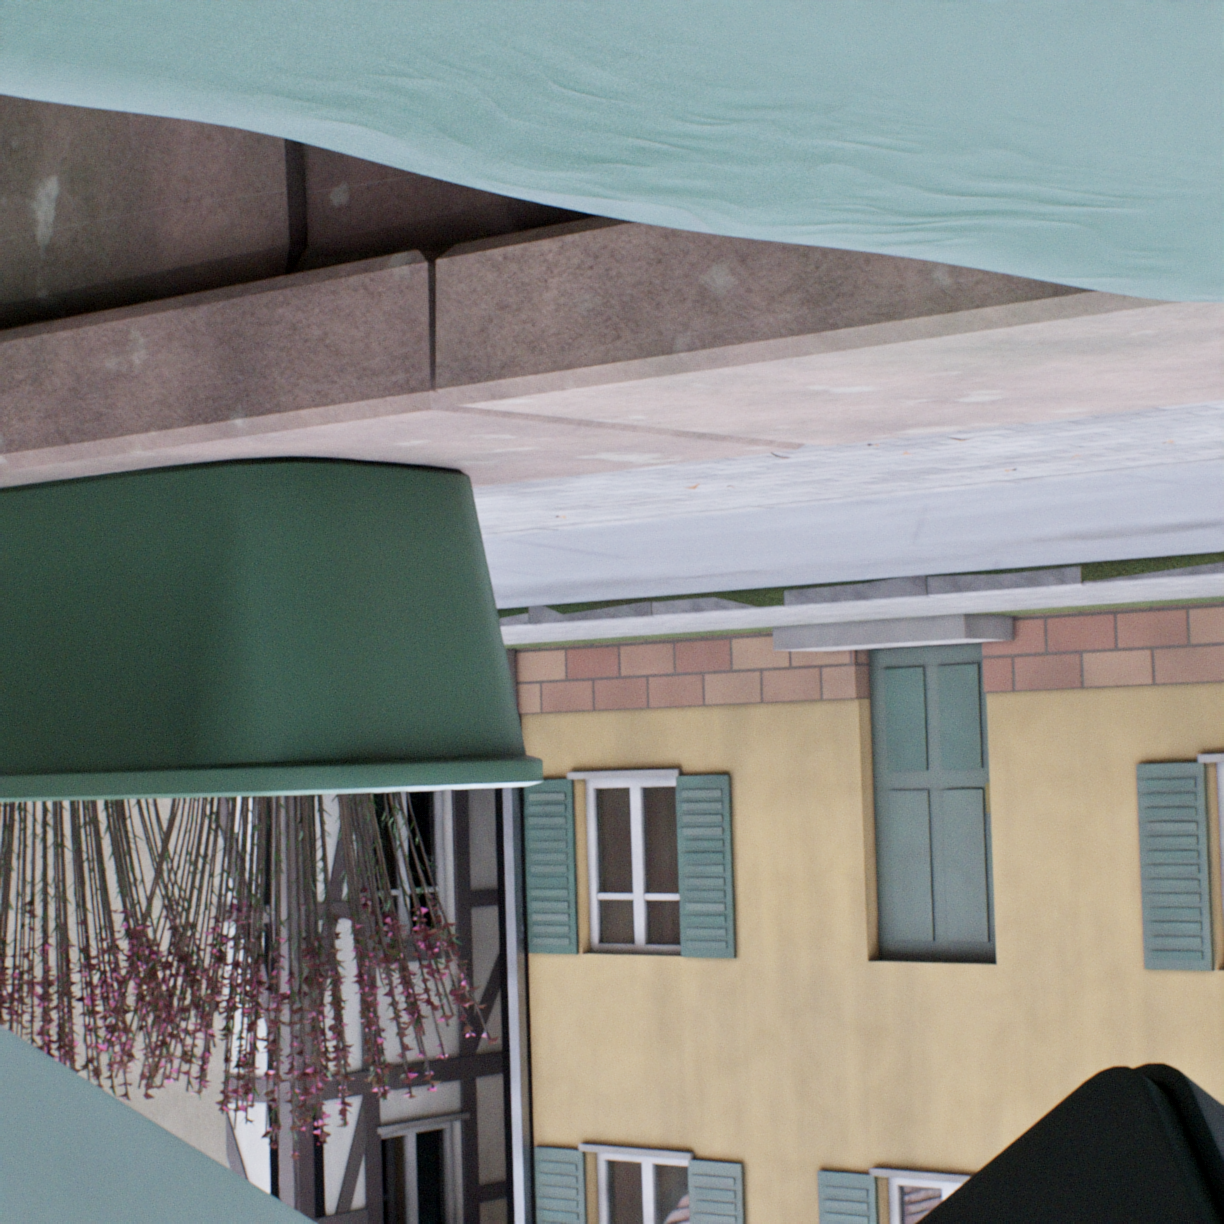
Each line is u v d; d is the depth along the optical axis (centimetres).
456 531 125.0
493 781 121.8
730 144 48.5
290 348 109.8
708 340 96.4
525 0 40.8
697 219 51.2
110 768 122.1
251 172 115.9
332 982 126.8
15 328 121.4
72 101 40.5
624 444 119.2
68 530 125.3
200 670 119.5
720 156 48.8
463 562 124.8
